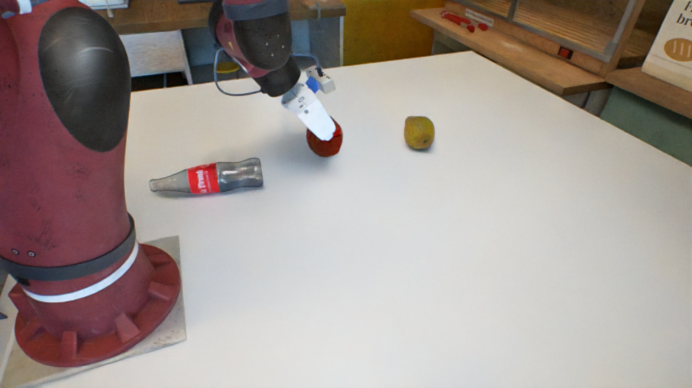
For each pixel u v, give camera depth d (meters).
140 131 0.979
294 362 0.512
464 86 1.227
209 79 2.170
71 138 0.387
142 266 0.546
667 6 1.436
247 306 0.579
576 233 0.711
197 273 0.626
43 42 0.375
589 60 1.299
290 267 0.639
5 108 0.362
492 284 0.617
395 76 1.284
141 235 0.692
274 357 0.517
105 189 0.432
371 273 0.631
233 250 0.667
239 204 0.762
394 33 2.667
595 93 1.271
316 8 1.826
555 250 0.677
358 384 0.491
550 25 1.571
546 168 0.875
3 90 0.357
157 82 2.036
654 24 1.487
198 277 0.620
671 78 1.124
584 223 0.733
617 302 0.594
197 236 0.692
